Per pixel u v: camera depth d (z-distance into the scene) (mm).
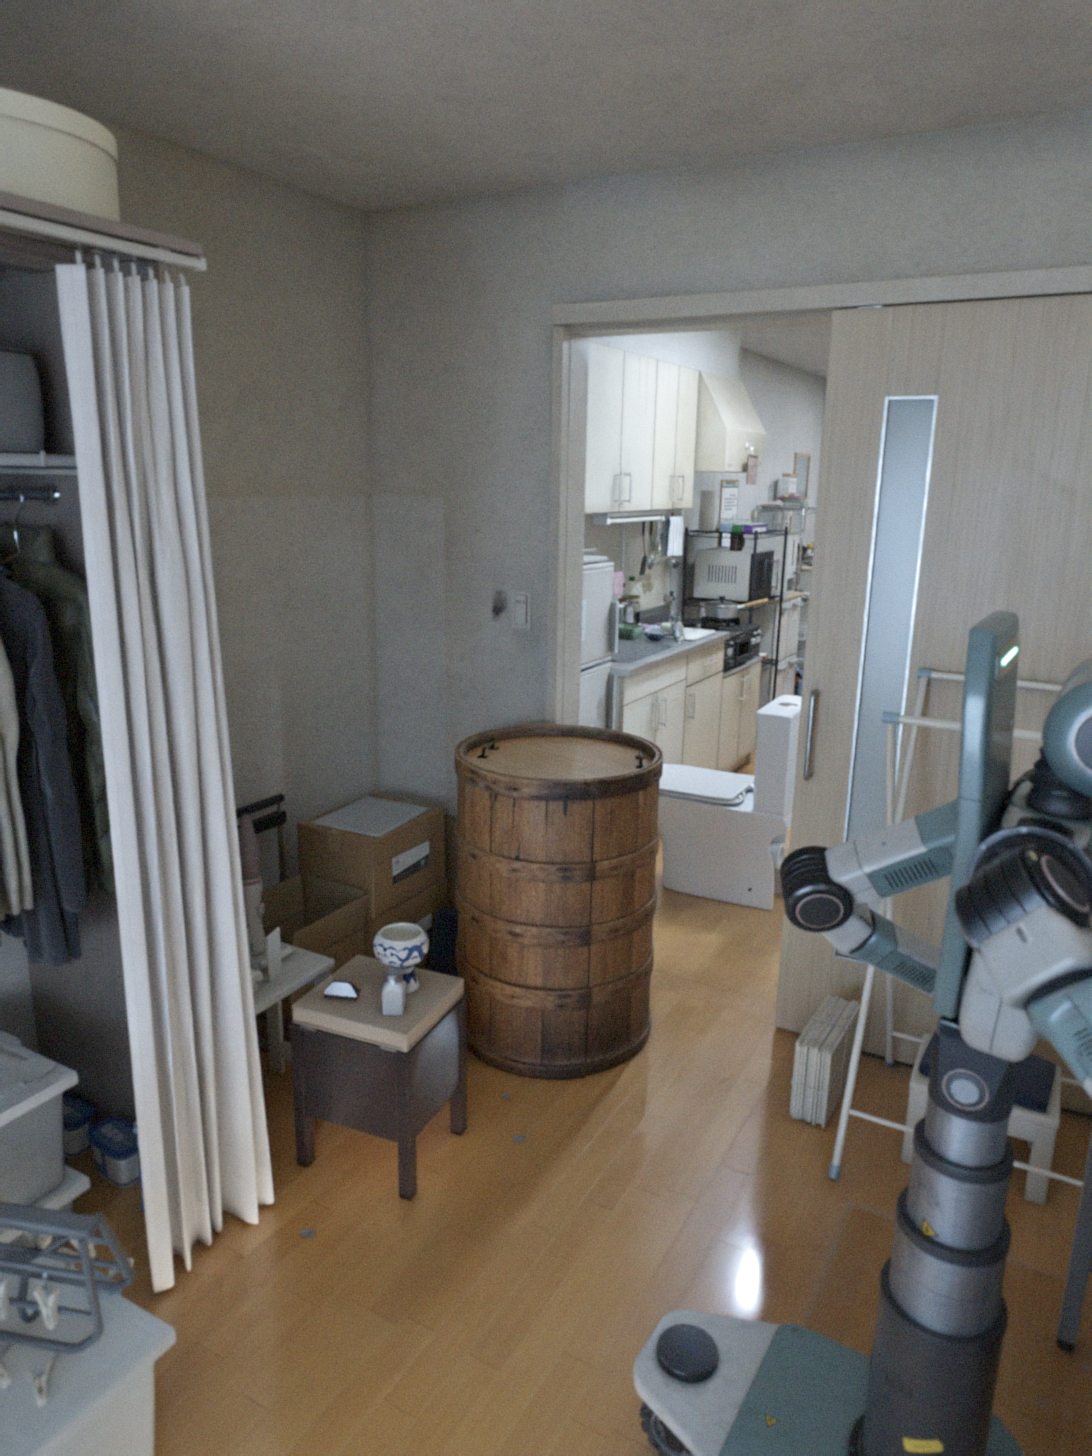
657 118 2279
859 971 2791
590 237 2791
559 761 2762
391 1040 2154
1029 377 2294
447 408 3134
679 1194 2270
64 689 1957
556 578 3007
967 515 2417
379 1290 1988
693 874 3876
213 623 1873
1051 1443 1697
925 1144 1281
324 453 3127
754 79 2046
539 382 2959
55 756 1851
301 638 3148
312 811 3303
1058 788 1114
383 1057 2173
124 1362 1404
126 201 2415
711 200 2609
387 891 3059
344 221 3067
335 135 2436
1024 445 2327
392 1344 1865
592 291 2820
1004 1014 1117
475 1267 2050
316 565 3163
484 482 3123
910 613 2542
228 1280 2005
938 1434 1306
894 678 2594
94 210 1586
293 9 1774
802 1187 2300
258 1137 2155
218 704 1912
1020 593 2394
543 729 3033
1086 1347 1887
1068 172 2218
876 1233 2163
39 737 1830
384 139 2459
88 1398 1357
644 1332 1902
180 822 1892
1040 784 1128
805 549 6976
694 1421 1489
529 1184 2292
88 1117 2347
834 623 2628
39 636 1795
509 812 2549
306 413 3036
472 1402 1752
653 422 4378
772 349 6297
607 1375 1809
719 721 5060
